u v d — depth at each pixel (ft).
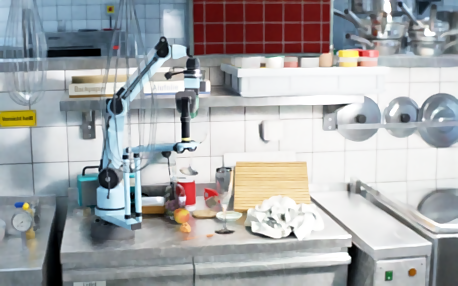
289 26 3.338
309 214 8.433
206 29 3.277
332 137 10.572
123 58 9.870
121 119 8.271
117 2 24.411
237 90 8.995
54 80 9.779
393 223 8.742
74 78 9.133
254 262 8.212
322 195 10.195
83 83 9.175
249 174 9.833
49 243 8.405
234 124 10.296
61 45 22.305
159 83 9.185
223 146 10.324
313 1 3.337
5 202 9.740
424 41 10.000
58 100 9.832
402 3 9.605
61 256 7.793
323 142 10.561
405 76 10.607
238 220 9.026
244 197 9.491
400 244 7.913
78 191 9.496
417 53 10.141
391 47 9.919
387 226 8.619
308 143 10.524
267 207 8.771
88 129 9.892
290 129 10.445
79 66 9.786
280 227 8.374
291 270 8.352
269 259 8.287
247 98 9.089
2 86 9.671
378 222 8.797
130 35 24.670
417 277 7.981
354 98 9.323
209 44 3.291
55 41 22.260
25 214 7.658
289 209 8.592
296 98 9.195
